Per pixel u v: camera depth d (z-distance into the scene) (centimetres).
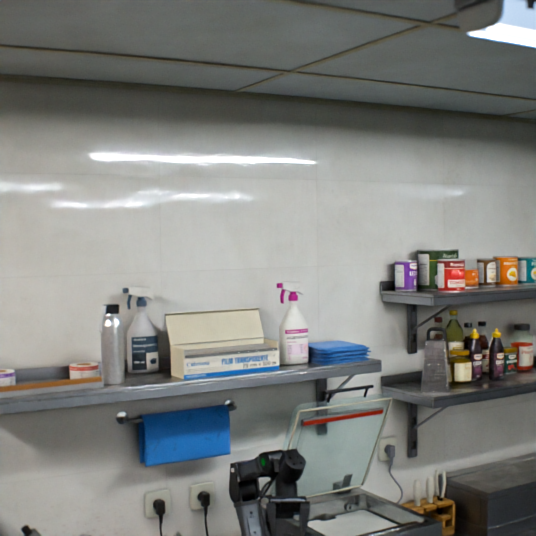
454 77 249.3
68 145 243.8
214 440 261.1
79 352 247.1
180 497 264.8
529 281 322.1
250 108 274.1
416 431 311.5
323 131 288.7
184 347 247.3
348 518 263.7
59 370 242.9
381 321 303.5
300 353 262.4
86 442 248.8
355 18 180.7
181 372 238.8
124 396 225.0
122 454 254.7
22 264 238.0
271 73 241.2
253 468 237.7
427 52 214.9
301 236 285.3
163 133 258.9
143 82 250.9
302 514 214.3
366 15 176.8
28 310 239.2
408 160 308.0
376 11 175.0
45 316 241.7
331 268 291.8
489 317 331.0
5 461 236.6
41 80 238.9
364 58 222.1
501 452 336.9
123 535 255.3
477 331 327.9
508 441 338.8
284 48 209.3
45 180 240.7
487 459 333.0
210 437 260.4
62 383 219.5
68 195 244.3
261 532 246.1
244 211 274.0
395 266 299.8
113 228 251.6
